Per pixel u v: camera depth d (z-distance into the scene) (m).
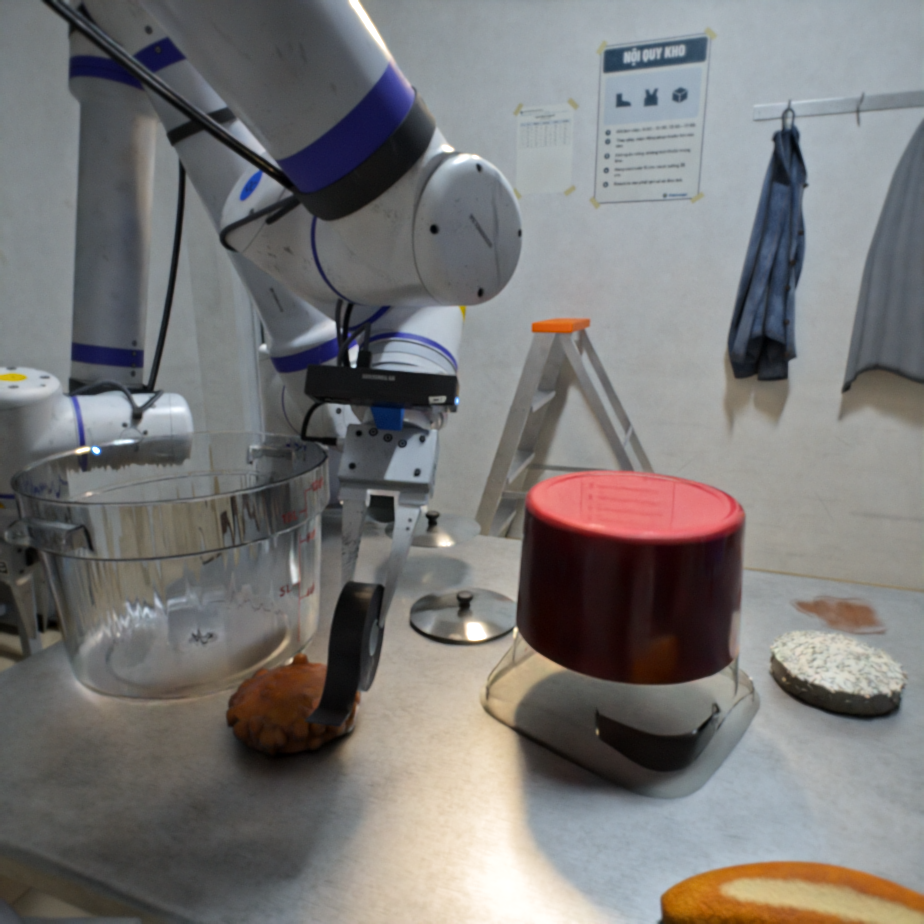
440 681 0.667
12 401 0.756
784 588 0.876
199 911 0.418
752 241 2.097
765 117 2.127
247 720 0.564
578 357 2.075
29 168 2.317
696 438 2.440
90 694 0.647
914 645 0.733
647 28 2.188
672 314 2.369
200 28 0.341
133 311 0.959
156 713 0.617
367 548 1.019
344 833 0.478
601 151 2.325
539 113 2.367
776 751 0.563
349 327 0.610
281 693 0.585
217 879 0.441
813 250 2.170
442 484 2.860
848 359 2.142
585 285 2.452
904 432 2.200
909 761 0.551
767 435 2.352
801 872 0.393
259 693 0.590
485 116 2.436
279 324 0.959
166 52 0.790
